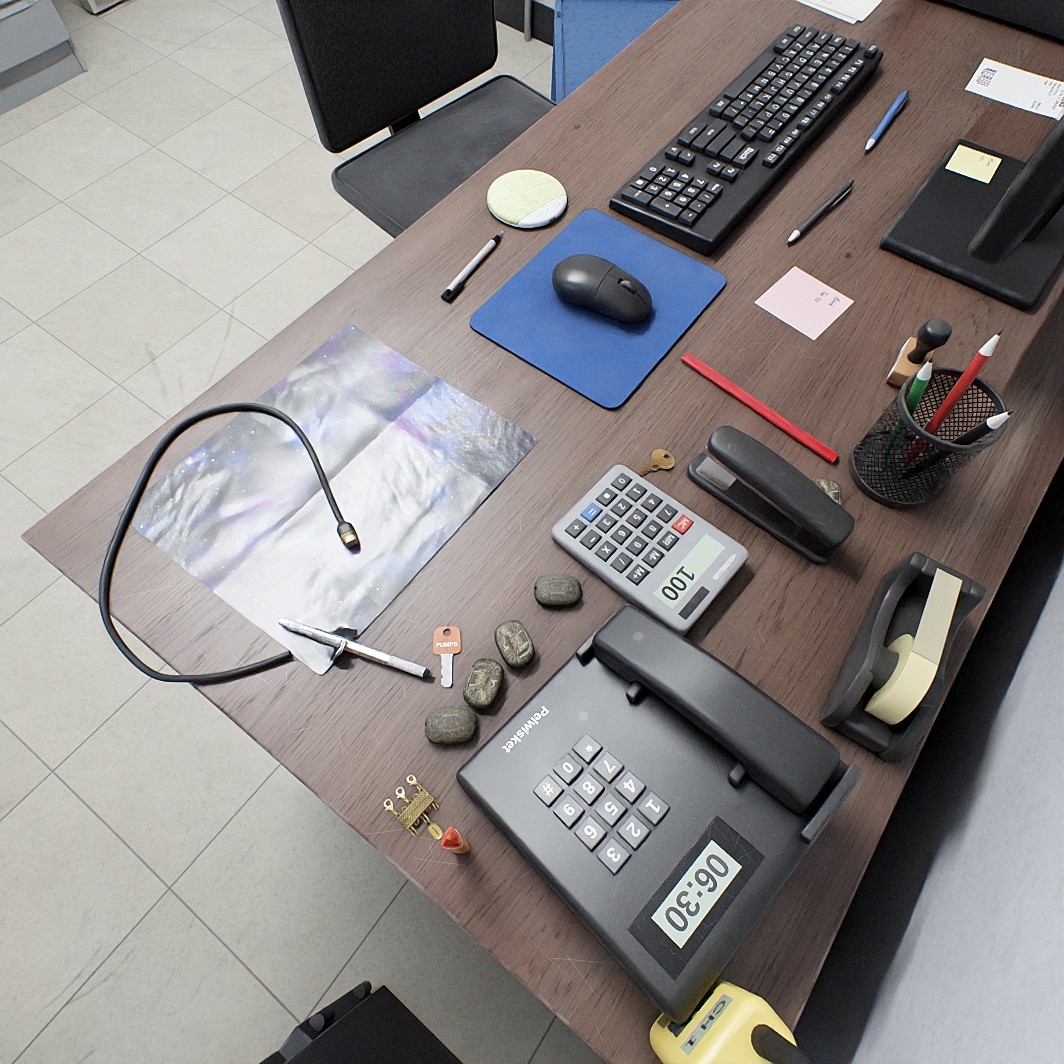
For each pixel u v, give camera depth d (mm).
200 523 599
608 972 455
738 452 575
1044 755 519
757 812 439
